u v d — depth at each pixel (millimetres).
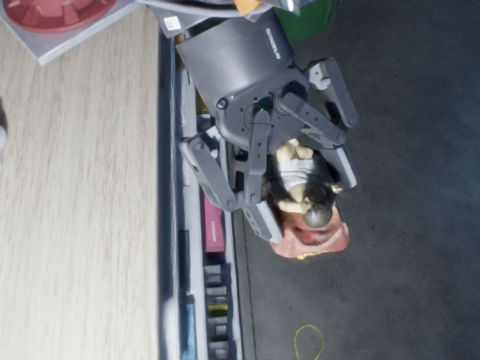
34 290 550
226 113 326
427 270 1552
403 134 1807
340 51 2002
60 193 611
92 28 734
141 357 518
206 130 329
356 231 1614
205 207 1386
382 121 1834
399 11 2136
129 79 703
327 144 379
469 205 1669
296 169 386
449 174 1728
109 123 665
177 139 1260
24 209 599
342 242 375
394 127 1822
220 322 1179
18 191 611
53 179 621
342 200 1668
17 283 553
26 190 612
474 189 1701
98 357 516
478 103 1892
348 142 1783
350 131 1807
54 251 574
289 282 1525
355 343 1437
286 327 1457
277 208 381
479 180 1720
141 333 531
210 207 1386
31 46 710
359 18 2103
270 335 1445
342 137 369
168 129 971
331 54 1992
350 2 2153
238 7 276
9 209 599
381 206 1660
